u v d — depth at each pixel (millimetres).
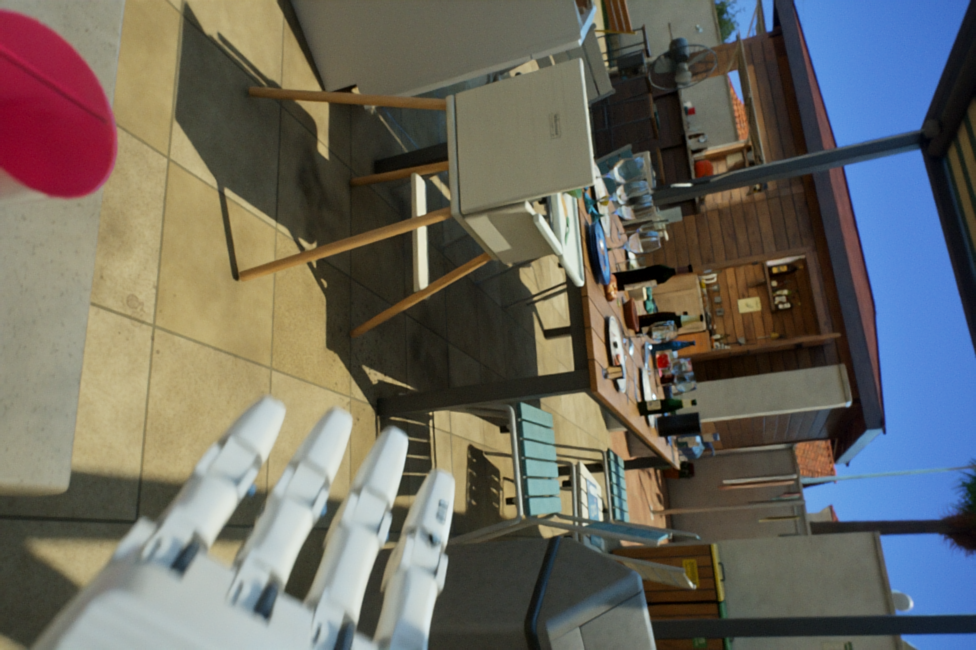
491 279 3786
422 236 2202
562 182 1639
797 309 9617
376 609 1802
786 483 9156
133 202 1494
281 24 2163
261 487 1745
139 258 1486
